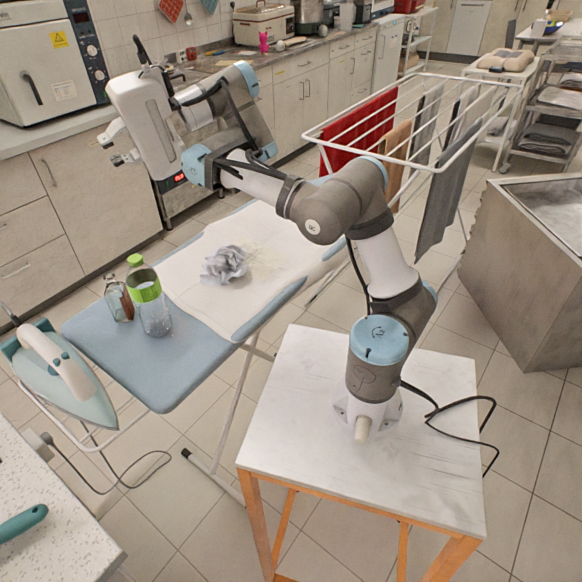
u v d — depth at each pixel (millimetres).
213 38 3126
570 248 1574
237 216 1249
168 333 903
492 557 1321
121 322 934
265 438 717
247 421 1718
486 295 2087
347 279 2386
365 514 1428
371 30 3793
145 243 2692
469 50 5699
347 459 683
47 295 2190
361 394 664
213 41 3137
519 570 1295
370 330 628
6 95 1805
